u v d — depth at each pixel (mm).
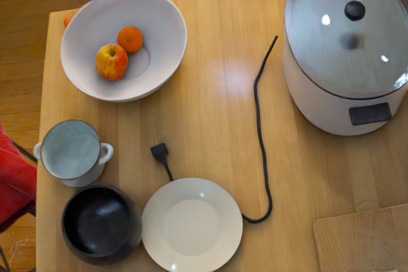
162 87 1293
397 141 1228
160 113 1261
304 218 1146
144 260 1099
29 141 2208
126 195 1087
